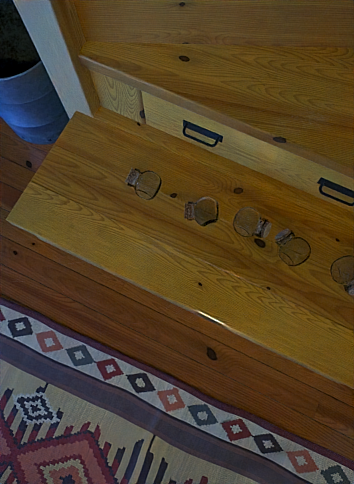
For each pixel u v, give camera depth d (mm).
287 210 1084
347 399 1161
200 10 867
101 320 1227
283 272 1035
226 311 1007
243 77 934
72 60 948
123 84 1017
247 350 1201
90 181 1110
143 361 1193
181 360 1193
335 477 1100
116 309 1237
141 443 1124
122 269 1039
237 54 952
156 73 938
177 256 1048
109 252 1052
